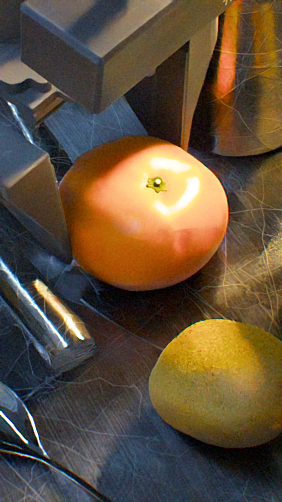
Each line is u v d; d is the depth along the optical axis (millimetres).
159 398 404
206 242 458
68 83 316
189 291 476
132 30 304
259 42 493
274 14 488
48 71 320
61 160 533
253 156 537
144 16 307
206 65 469
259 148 531
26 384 444
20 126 548
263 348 398
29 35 314
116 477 408
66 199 467
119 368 447
